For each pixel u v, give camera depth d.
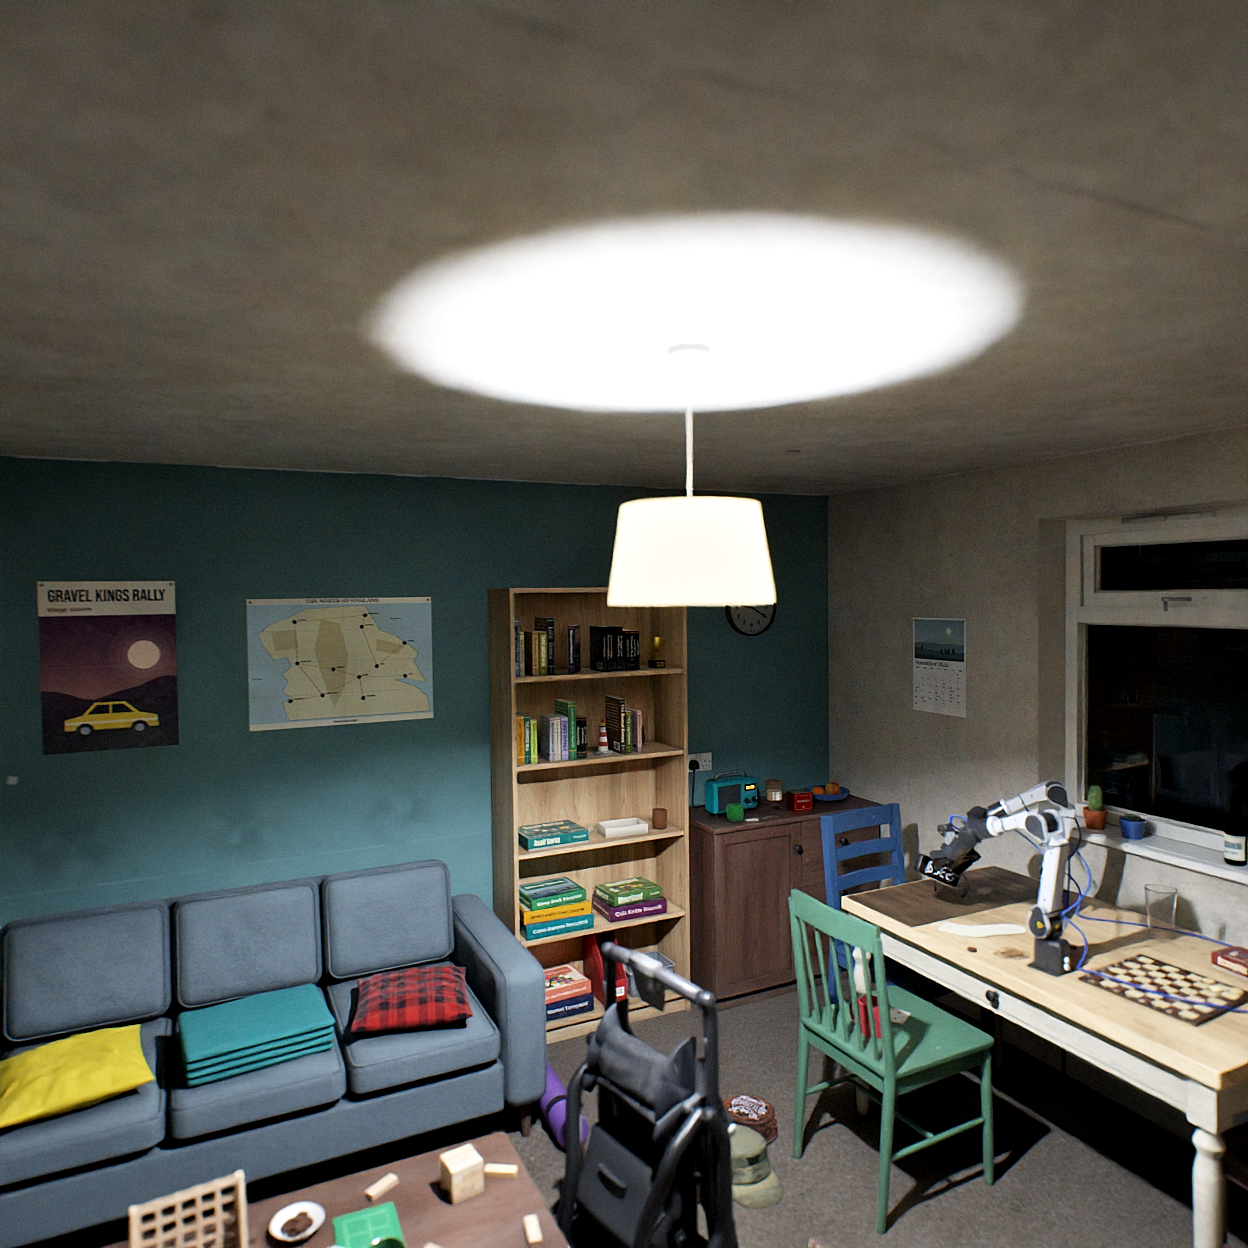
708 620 4.120
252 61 0.797
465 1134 2.921
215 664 3.198
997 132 0.938
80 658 3.012
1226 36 0.779
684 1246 2.102
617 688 3.885
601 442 2.815
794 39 0.776
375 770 3.459
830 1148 2.823
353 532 3.402
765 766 4.281
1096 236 1.218
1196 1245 1.970
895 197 1.089
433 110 0.881
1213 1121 1.921
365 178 1.023
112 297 1.413
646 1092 2.085
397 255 1.254
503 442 2.793
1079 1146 2.818
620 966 3.694
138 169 0.995
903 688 3.964
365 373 1.912
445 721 3.578
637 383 2.034
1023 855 3.399
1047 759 3.349
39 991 2.712
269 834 3.292
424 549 3.525
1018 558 3.387
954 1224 2.478
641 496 3.950
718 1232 2.039
